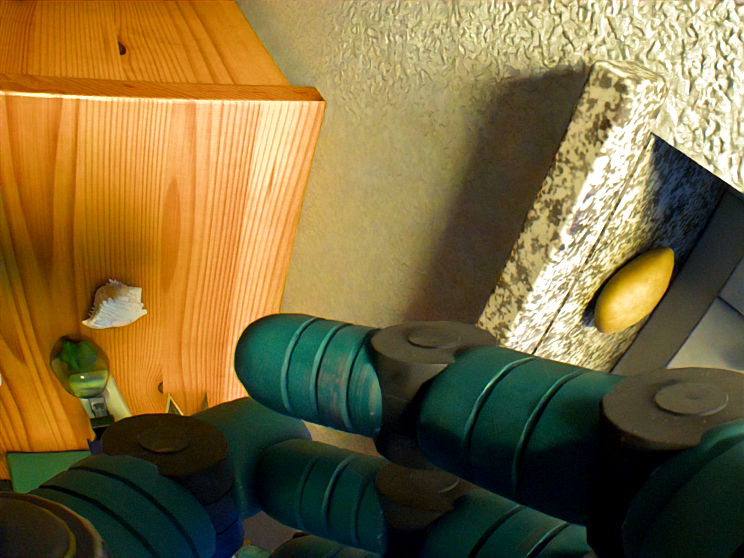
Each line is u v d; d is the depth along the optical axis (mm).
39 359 382
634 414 67
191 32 514
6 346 357
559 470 67
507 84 315
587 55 275
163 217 417
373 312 401
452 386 88
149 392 473
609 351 355
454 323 115
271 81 480
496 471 73
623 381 79
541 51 298
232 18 578
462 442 79
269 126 446
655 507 51
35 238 353
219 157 429
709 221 346
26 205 341
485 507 85
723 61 220
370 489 95
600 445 67
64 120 343
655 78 231
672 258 278
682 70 234
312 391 98
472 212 327
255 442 109
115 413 440
